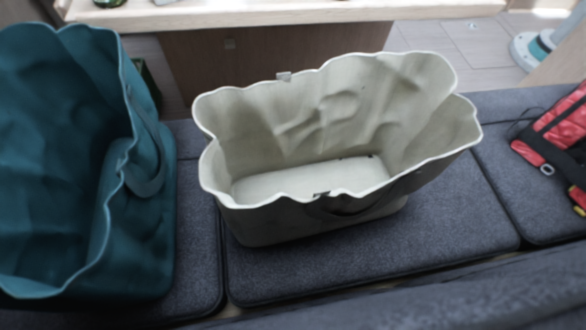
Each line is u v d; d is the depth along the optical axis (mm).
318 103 483
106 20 529
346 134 614
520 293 199
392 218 645
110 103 553
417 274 687
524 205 697
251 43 1107
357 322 193
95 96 557
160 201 522
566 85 964
